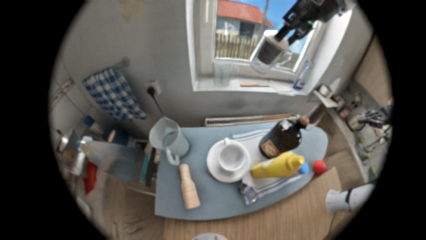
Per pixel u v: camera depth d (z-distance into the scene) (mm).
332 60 286
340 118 525
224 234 141
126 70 262
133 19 134
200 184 222
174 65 310
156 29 191
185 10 169
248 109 584
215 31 343
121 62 207
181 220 166
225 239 123
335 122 485
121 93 255
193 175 239
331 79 411
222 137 348
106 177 142
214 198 195
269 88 506
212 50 413
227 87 462
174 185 206
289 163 133
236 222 178
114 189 164
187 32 227
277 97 523
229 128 379
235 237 131
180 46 259
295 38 152
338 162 374
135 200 254
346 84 458
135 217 173
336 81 345
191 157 281
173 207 155
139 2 101
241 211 166
